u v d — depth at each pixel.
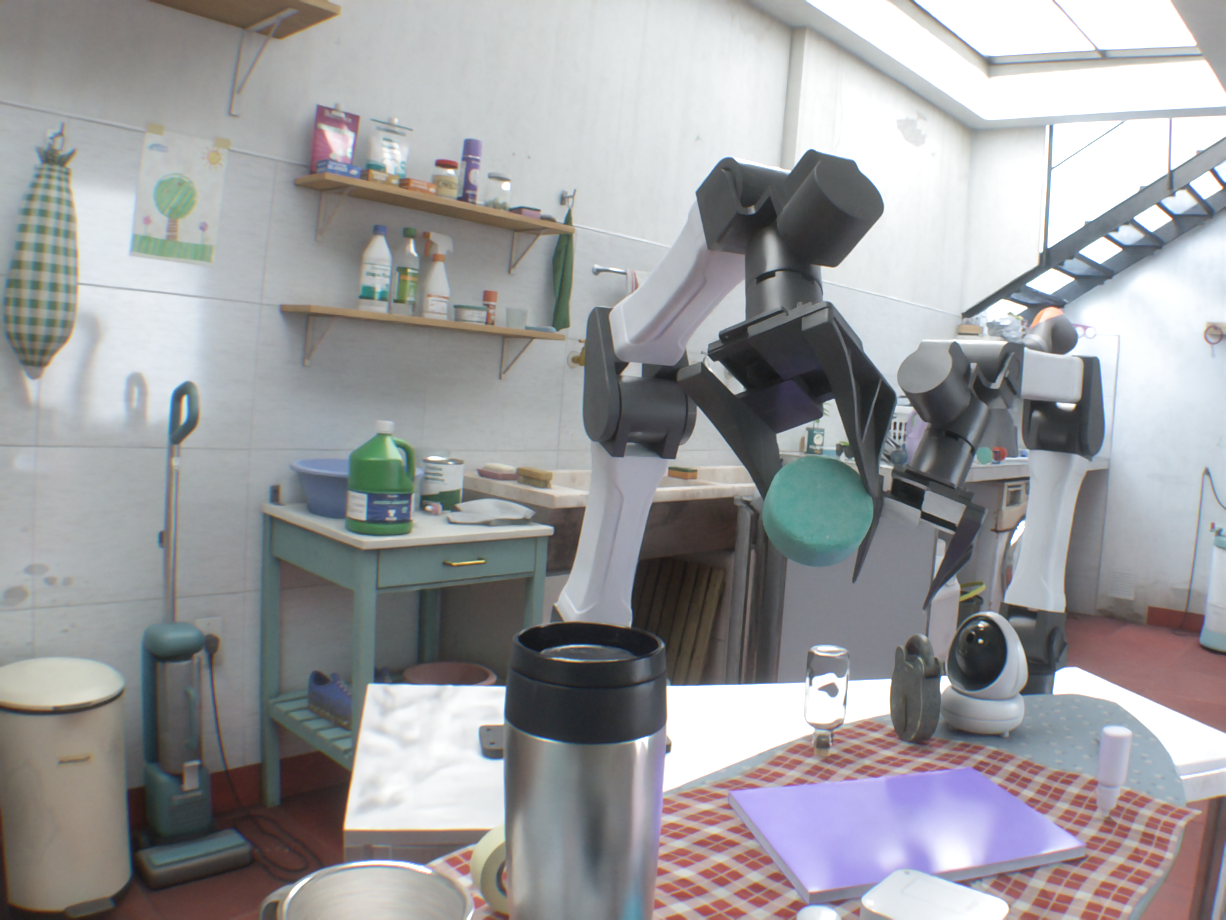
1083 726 1.000
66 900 1.575
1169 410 5.392
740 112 3.747
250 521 2.239
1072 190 5.801
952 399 0.928
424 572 2.107
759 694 1.227
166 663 1.897
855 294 4.376
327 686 2.185
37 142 1.764
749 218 0.722
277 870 1.944
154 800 1.861
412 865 0.486
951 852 0.664
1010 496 4.492
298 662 2.354
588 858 0.428
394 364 2.571
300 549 2.158
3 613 1.749
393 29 2.483
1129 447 5.515
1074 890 0.628
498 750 0.928
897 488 0.977
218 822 2.106
